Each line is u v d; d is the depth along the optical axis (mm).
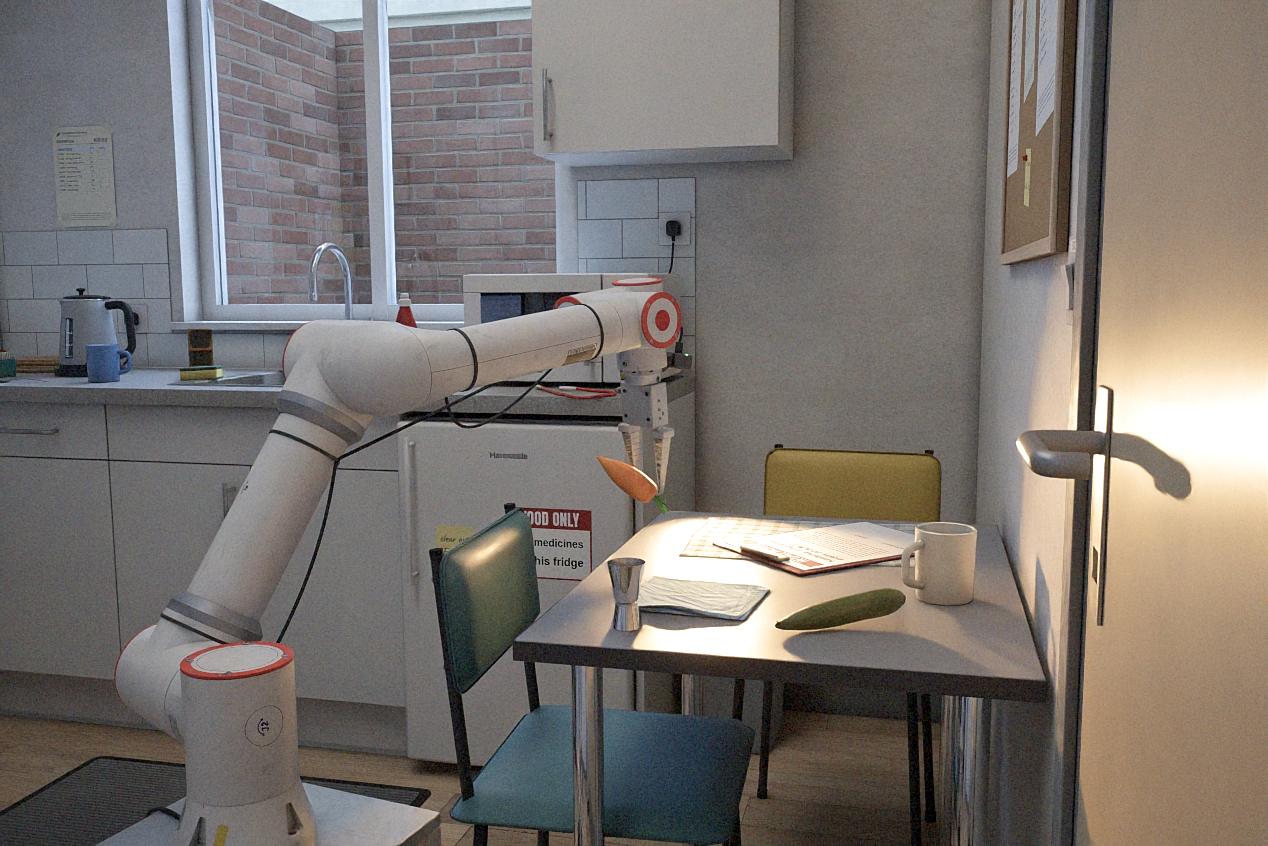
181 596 1303
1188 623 612
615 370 2618
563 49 2684
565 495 2469
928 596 1472
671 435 1761
